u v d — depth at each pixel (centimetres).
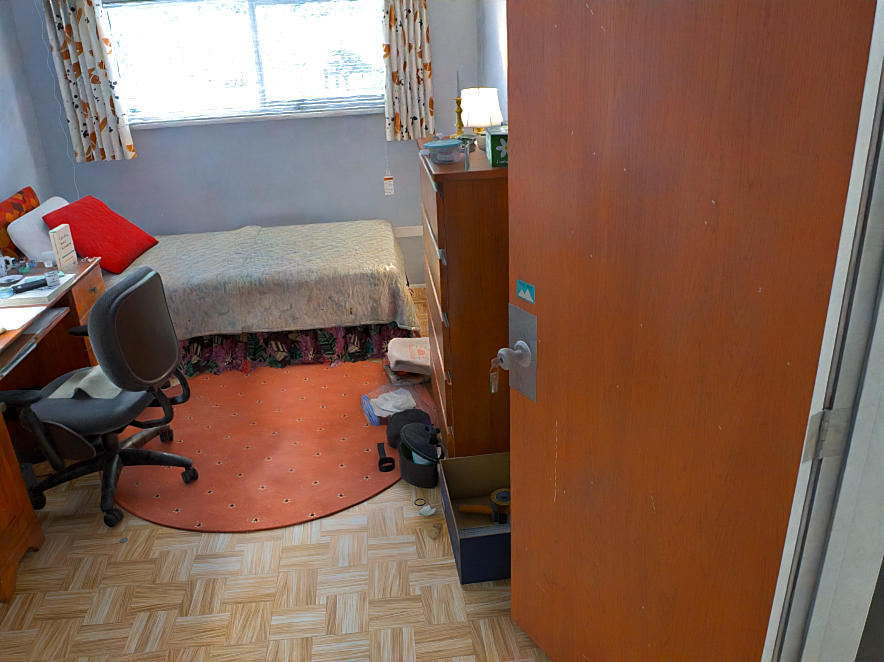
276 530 266.9
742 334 120.7
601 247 146.0
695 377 132.3
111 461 287.8
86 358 322.3
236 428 335.5
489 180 238.9
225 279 378.3
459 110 297.0
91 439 269.5
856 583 130.6
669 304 133.6
